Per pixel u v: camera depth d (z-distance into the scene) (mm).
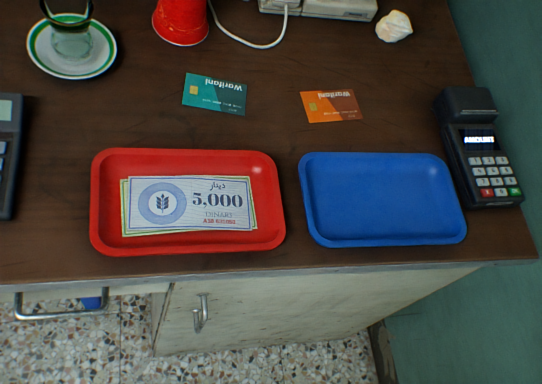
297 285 775
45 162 600
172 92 688
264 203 638
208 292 745
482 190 700
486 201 700
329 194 673
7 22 673
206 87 705
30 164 594
